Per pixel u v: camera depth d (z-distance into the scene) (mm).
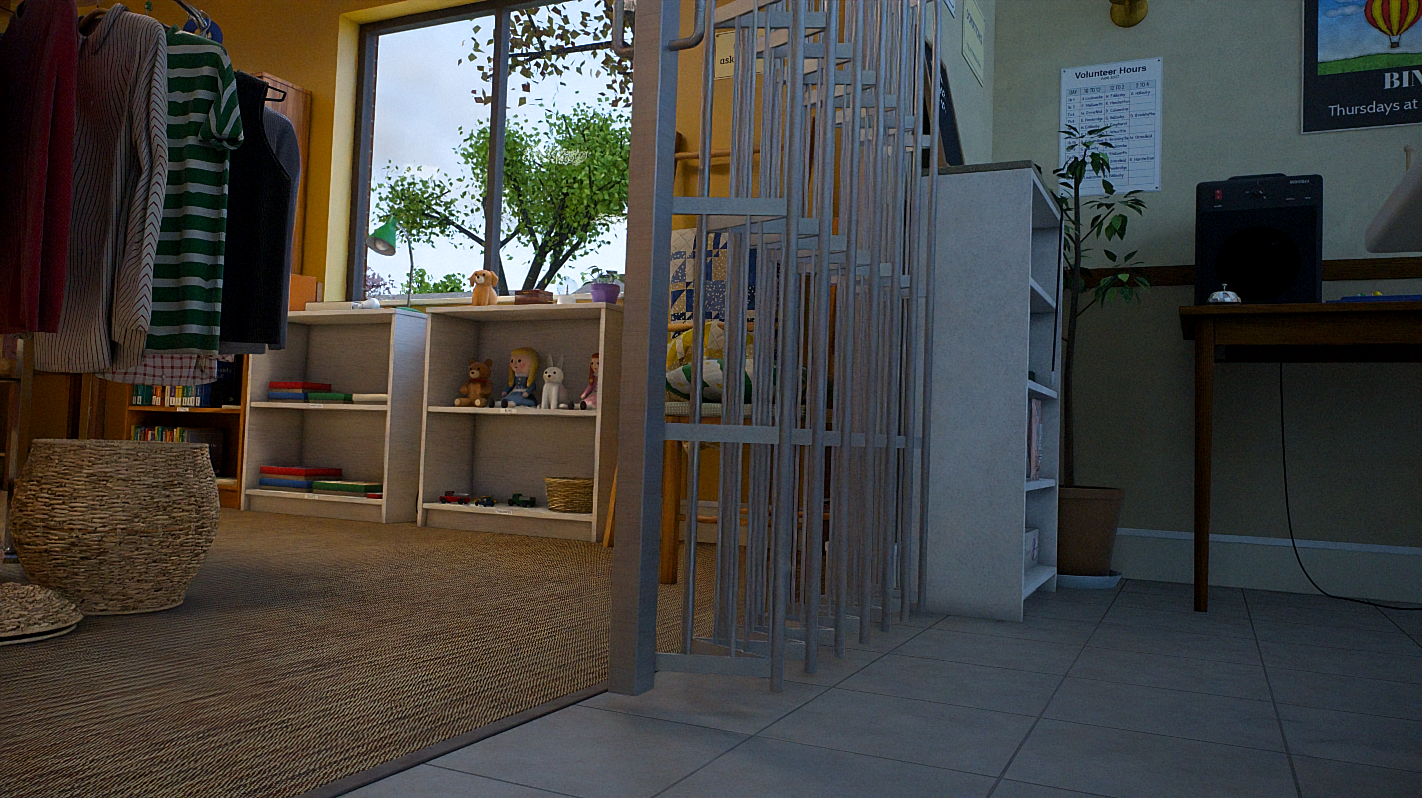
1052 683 1660
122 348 2059
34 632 1683
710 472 3756
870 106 1951
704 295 1580
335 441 4531
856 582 2117
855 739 1303
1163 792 1142
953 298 2343
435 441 3990
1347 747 1350
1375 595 2839
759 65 3761
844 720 1391
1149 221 3157
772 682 1416
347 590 2338
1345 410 2905
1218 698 1599
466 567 2806
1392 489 2846
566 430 4009
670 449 2646
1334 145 2954
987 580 2275
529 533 3739
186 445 2021
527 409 3743
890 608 1904
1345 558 2875
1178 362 3099
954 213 2353
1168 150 3145
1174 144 3139
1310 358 2856
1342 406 2909
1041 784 1154
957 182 2354
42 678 1457
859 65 1700
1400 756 1317
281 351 4508
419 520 3926
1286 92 3015
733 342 1694
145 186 1993
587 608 2214
